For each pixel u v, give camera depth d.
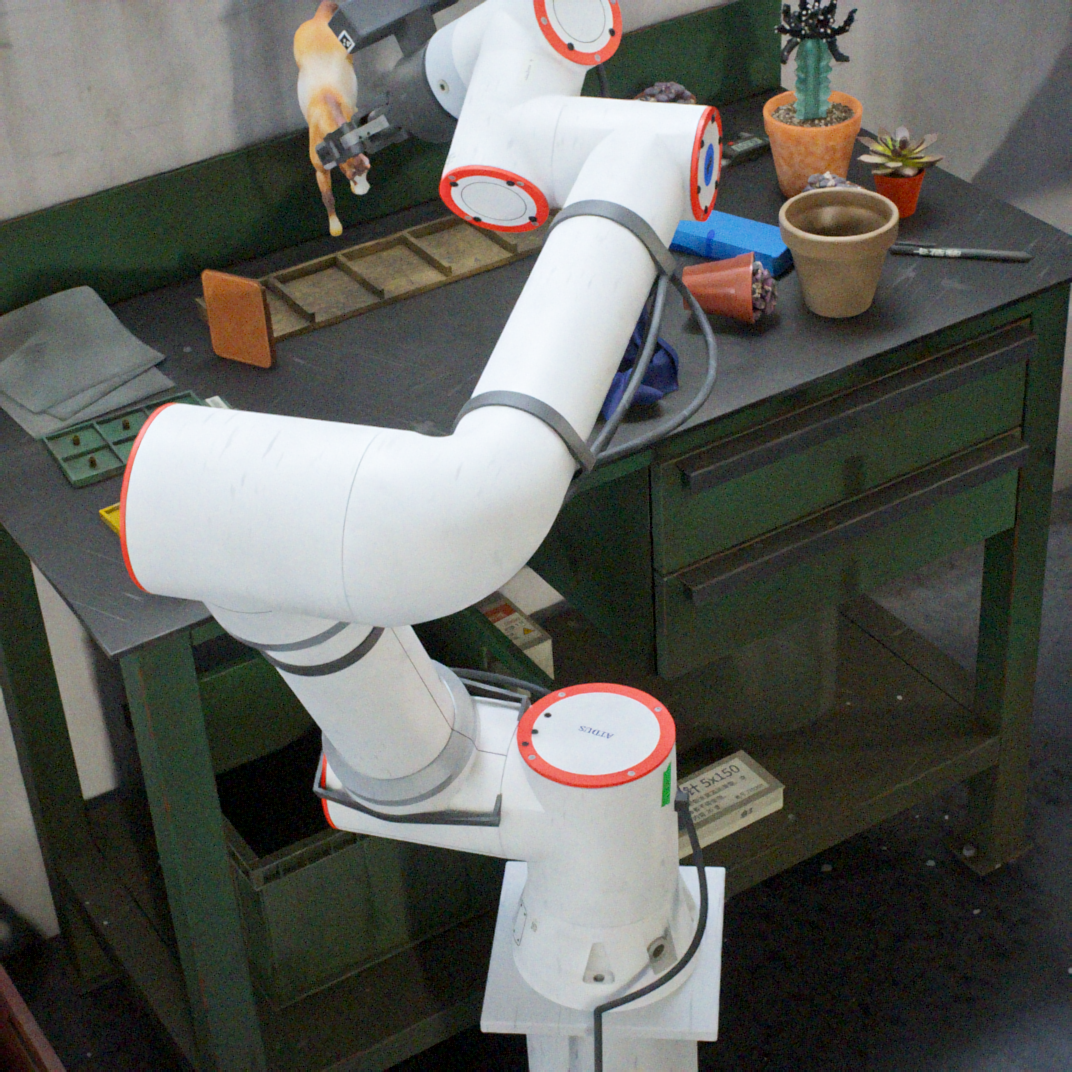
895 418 2.250
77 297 2.248
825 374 2.122
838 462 2.235
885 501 2.268
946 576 3.200
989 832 2.694
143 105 2.264
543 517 1.320
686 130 1.539
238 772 2.538
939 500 2.301
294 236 2.403
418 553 1.277
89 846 2.539
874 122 2.811
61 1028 2.586
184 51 2.261
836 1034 2.508
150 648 1.884
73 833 2.523
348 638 1.434
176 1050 2.301
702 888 1.658
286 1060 2.258
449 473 1.288
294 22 2.312
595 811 1.620
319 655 1.436
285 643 1.389
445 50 1.679
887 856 2.737
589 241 1.456
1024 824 2.769
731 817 2.476
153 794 1.998
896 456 2.277
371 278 2.316
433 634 2.600
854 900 2.679
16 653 2.368
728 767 2.534
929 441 2.294
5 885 2.635
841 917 2.657
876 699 2.669
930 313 2.203
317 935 2.299
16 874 2.637
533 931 1.721
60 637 2.513
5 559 2.307
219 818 2.014
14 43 2.161
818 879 2.712
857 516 2.249
